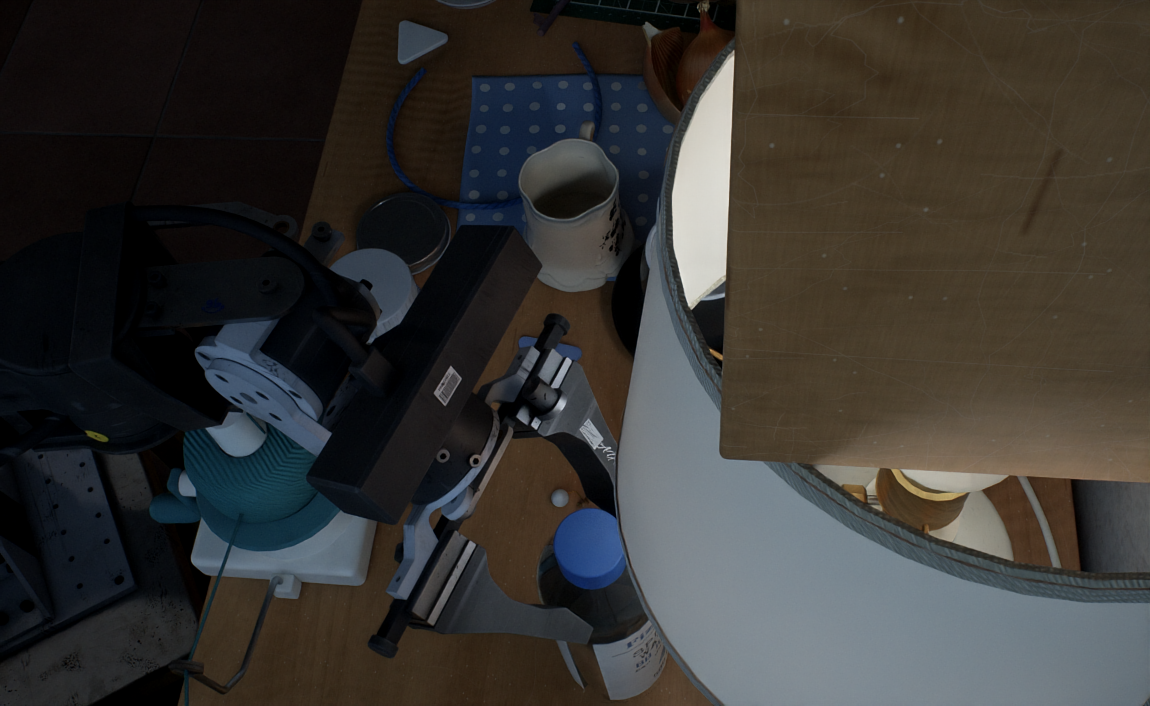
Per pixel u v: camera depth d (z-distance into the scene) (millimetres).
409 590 490
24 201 1905
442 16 996
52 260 447
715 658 405
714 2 956
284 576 734
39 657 1032
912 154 170
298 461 659
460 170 912
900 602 292
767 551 318
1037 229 183
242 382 445
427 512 499
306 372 447
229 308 438
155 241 469
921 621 295
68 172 1928
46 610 1027
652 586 432
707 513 339
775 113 165
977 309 206
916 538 265
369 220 883
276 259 449
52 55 2065
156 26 2079
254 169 1898
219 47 2041
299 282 443
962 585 272
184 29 2070
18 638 1032
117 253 438
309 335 449
